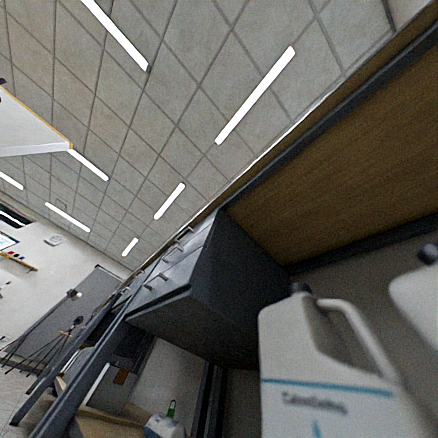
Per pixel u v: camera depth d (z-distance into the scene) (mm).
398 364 399
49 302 3352
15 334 2848
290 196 574
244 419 557
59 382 788
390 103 376
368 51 1348
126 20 1546
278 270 680
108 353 455
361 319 205
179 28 1504
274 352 218
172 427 291
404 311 165
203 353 569
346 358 217
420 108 370
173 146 2222
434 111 369
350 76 363
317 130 400
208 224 528
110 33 1630
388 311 477
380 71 332
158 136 2180
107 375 560
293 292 299
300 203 583
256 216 661
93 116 2201
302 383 172
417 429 114
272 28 1384
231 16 1392
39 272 3491
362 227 589
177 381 918
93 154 2589
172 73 1724
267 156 507
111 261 4669
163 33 1544
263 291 487
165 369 1076
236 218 690
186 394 810
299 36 1377
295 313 230
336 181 509
